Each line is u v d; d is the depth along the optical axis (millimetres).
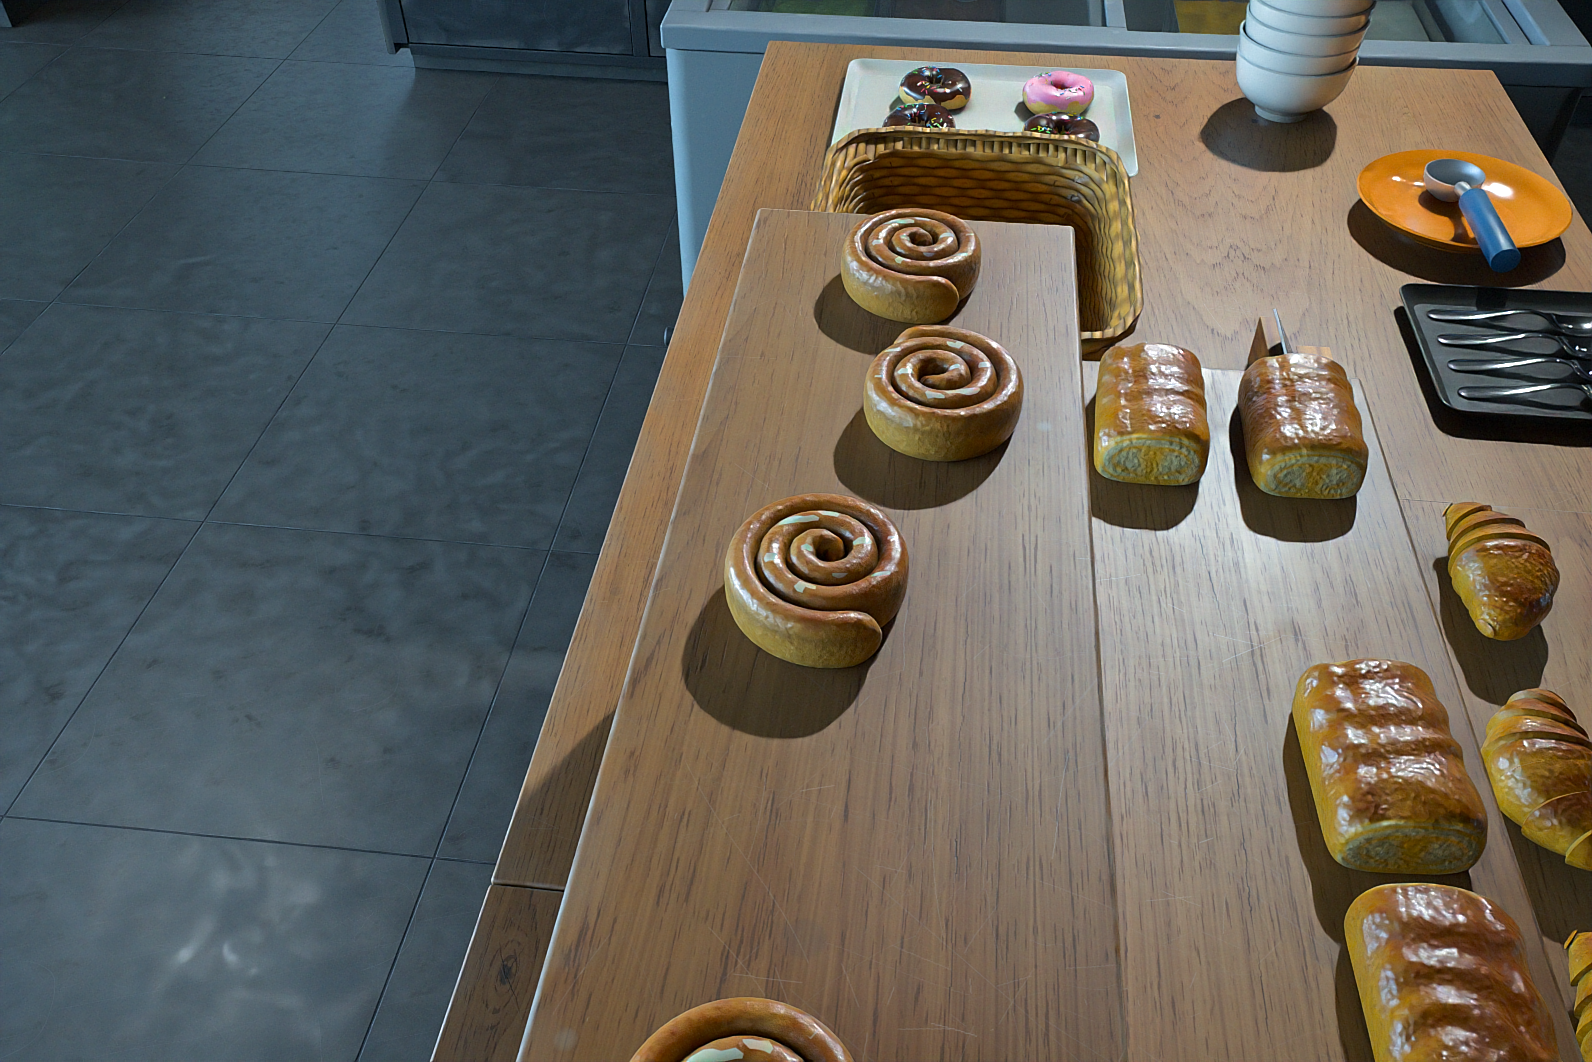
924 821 453
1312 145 1345
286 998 1636
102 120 3362
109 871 1769
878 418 594
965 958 416
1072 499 575
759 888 434
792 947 419
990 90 1432
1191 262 1185
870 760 472
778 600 497
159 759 1903
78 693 1993
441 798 1851
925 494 577
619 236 2959
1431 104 1409
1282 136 1360
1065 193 1174
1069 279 704
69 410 2496
